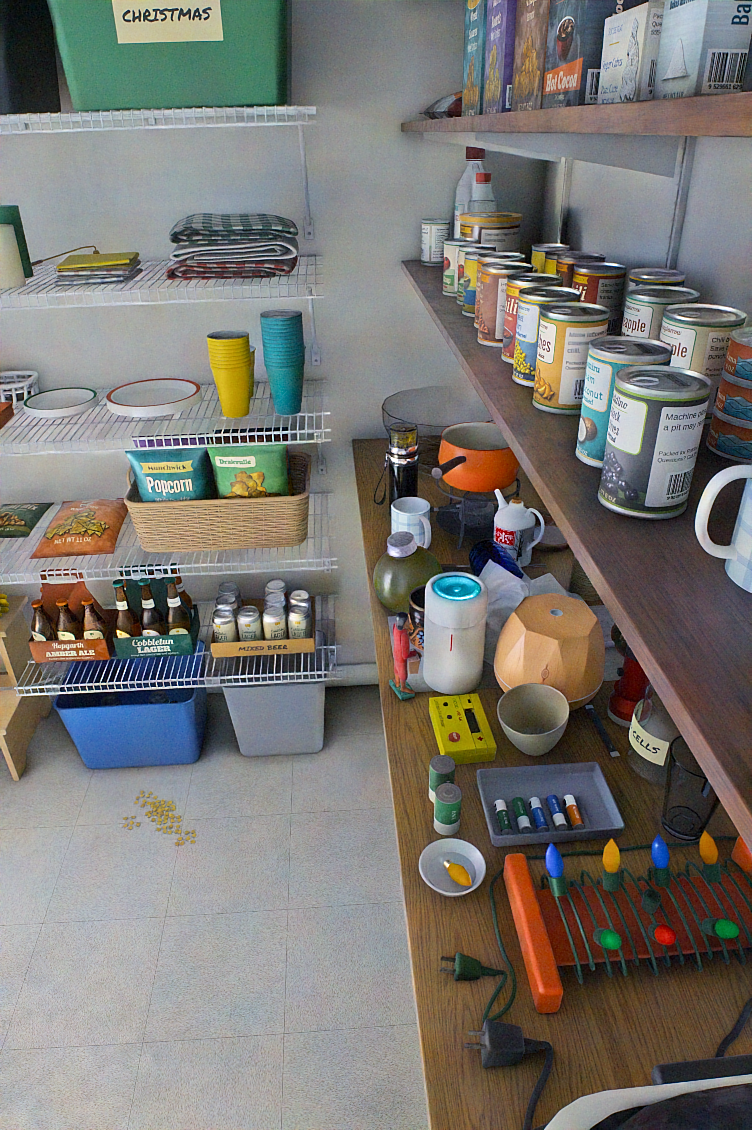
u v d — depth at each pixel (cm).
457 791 92.3
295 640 209.8
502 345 113.2
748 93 33.2
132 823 207.4
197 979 168.6
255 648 210.2
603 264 113.0
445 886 86.8
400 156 176.6
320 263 187.9
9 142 168.9
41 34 146.5
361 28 162.6
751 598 52.9
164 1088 148.5
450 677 114.7
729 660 46.8
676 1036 72.0
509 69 103.2
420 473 191.2
